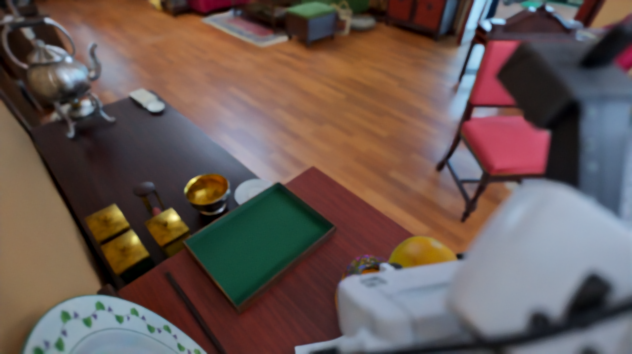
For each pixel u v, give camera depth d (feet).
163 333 1.265
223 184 2.803
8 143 2.174
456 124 8.418
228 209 2.754
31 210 1.601
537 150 4.951
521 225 0.359
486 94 5.284
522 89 0.470
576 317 0.310
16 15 6.496
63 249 1.702
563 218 0.354
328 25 12.211
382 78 10.356
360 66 11.015
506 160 4.818
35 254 1.232
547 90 0.430
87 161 3.167
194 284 1.749
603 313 0.306
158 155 3.271
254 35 13.003
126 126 3.646
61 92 3.166
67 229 2.168
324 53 11.799
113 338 1.015
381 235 2.043
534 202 0.368
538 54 0.445
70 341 0.815
